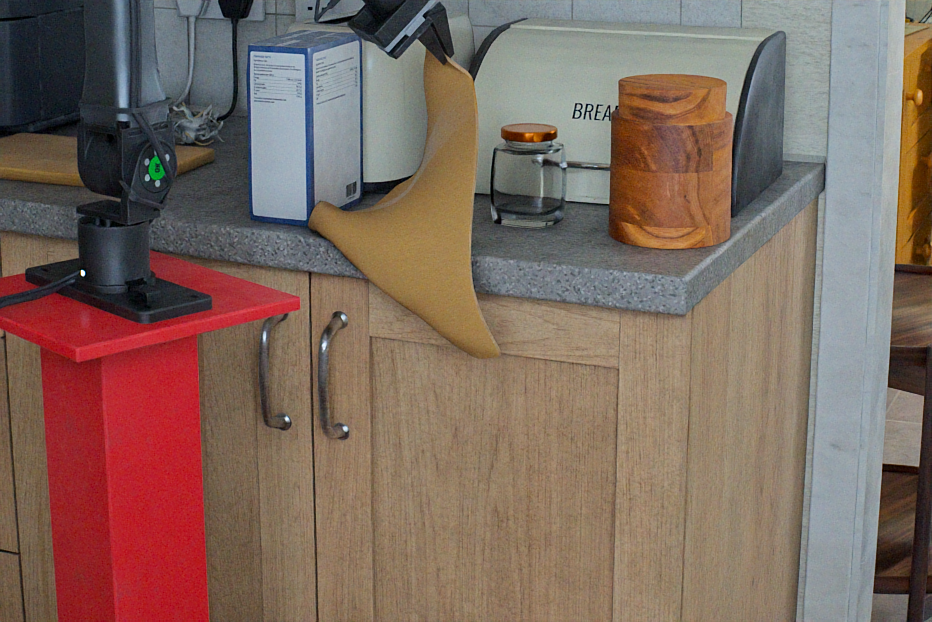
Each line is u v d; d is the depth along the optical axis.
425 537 1.920
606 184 2.018
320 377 1.885
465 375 1.875
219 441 2.013
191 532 1.537
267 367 1.916
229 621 2.042
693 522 1.832
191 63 2.597
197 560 1.544
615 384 1.808
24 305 1.476
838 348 2.285
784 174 2.194
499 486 1.876
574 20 2.263
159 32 2.650
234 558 2.027
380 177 2.071
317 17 1.732
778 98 2.144
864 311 2.266
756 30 2.169
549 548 1.861
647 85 1.842
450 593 1.916
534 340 1.830
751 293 1.989
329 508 1.956
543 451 1.850
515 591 1.884
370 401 1.919
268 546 1.996
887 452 3.722
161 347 1.497
